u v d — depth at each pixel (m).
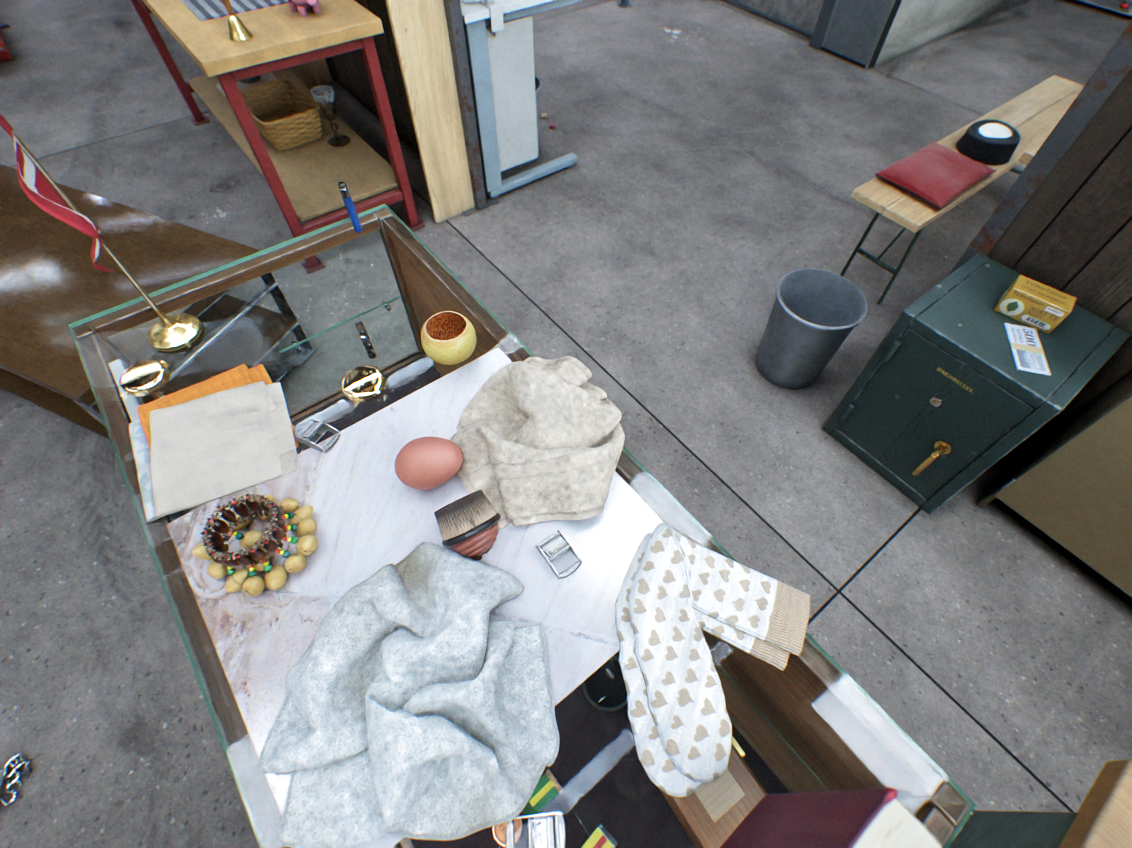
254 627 0.538
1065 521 1.457
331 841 0.430
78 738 1.264
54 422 1.765
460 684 0.460
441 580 0.537
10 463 1.675
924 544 1.592
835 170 2.745
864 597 1.498
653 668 0.513
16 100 2.956
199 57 1.576
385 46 2.387
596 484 0.600
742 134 2.930
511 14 2.026
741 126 2.979
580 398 0.657
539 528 0.605
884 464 1.686
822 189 2.644
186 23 1.711
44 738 1.262
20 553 1.513
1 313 1.430
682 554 0.544
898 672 1.388
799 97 3.192
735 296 2.188
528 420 0.623
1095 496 1.364
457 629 0.485
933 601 1.496
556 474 0.595
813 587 1.510
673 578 0.532
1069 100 2.247
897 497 1.679
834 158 2.811
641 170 2.703
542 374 0.638
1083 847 0.457
